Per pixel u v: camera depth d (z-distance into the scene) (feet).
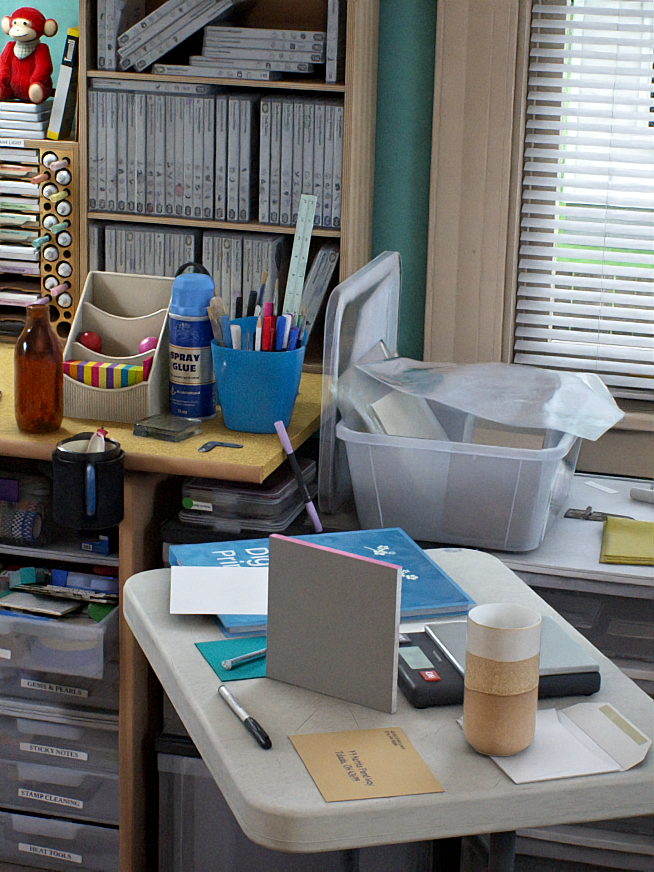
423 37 10.502
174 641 7.431
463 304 10.752
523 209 10.641
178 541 9.434
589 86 10.387
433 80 10.545
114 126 10.544
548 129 10.646
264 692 7.016
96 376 9.639
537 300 10.891
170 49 10.364
